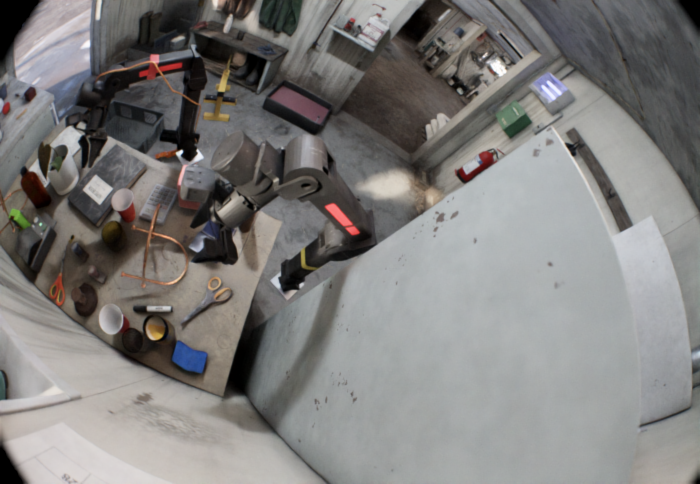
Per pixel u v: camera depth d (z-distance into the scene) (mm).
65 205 436
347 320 349
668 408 156
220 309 692
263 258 833
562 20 742
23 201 281
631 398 53
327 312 427
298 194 329
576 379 87
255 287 781
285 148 332
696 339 270
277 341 668
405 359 215
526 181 171
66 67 747
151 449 129
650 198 679
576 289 108
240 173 281
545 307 123
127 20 893
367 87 3310
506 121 1849
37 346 105
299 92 2291
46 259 352
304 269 649
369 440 198
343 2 1465
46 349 124
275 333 731
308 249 618
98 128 331
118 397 191
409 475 141
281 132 2074
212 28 1502
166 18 1347
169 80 1572
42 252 327
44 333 153
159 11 1212
